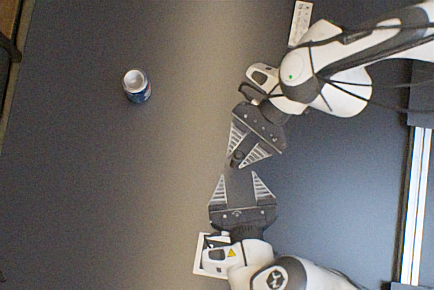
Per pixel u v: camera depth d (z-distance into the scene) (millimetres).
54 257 1442
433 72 1493
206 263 1077
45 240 1449
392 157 1500
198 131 1504
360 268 1449
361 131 1510
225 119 1510
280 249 1454
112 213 1463
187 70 1532
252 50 1544
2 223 1454
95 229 1455
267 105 1134
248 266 1043
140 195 1472
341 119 1515
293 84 966
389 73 1539
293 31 1536
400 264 1425
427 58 893
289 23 1559
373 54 890
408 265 1413
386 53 880
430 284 1445
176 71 1531
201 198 1473
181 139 1499
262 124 1161
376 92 1529
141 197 1471
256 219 1126
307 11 1547
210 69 1533
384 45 885
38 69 1526
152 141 1497
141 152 1492
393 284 1398
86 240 1450
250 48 1545
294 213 1470
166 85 1524
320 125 1511
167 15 1558
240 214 1134
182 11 1561
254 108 1159
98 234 1453
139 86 1399
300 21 1542
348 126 1512
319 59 945
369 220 1470
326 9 1568
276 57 1542
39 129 1498
